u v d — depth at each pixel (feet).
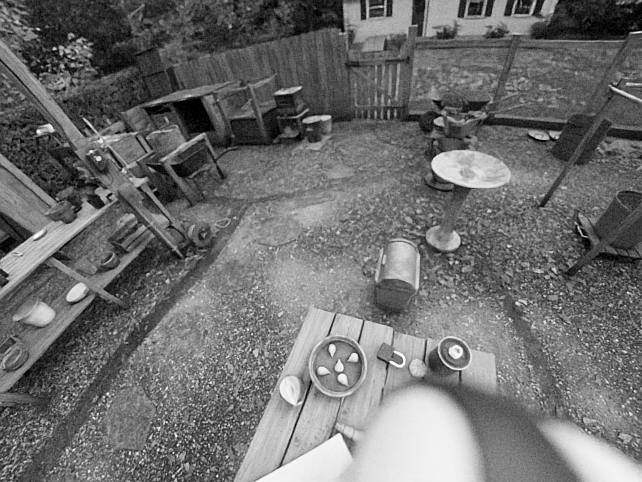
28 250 4.403
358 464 0.285
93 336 5.553
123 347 5.219
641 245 4.721
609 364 3.548
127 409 4.179
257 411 4.015
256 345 4.928
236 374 4.509
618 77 16.026
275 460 1.587
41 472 3.456
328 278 5.889
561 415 3.221
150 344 5.186
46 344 4.406
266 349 4.826
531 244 5.710
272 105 13.081
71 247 8.764
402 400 0.319
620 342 3.746
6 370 4.032
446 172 4.662
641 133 8.626
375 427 0.310
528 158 8.625
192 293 6.154
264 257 6.753
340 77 12.031
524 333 4.247
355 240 6.694
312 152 11.409
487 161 4.627
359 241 6.659
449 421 0.237
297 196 8.759
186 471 3.401
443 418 0.244
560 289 4.742
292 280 6.017
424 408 0.272
